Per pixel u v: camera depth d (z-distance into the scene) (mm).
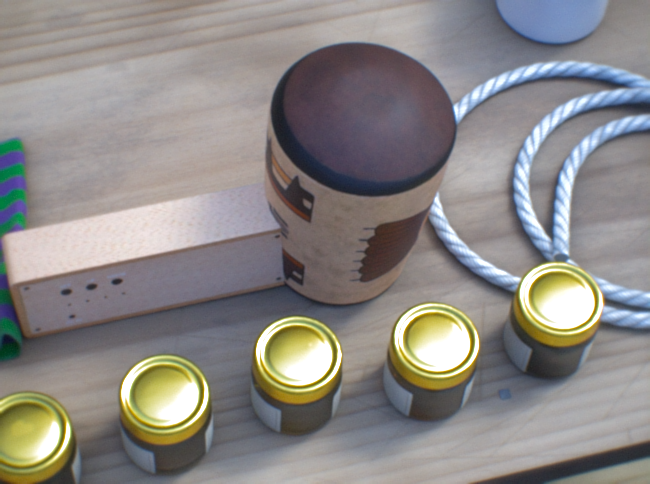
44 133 1242
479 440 1124
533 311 1104
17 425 1047
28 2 1307
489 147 1250
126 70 1275
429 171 1045
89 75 1272
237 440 1118
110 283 1117
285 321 1092
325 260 1109
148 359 1074
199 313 1167
